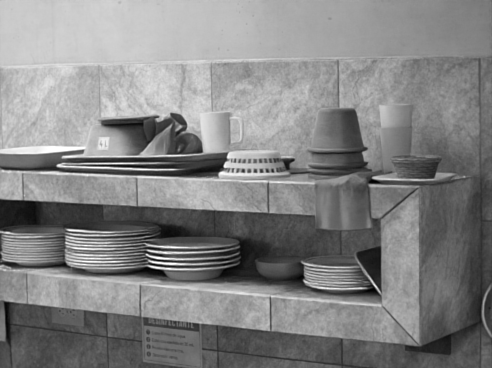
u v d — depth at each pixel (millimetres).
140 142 3283
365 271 2874
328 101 3200
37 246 3415
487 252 3009
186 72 3417
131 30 3511
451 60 3018
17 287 3386
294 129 3258
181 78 3427
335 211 2852
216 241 3315
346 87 3171
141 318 3559
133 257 3288
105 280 3231
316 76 3212
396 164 2844
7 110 3763
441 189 2838
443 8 3026
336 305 2883
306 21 3224
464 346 3058
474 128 3002
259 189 2965
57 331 3729
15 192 3362
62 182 3274
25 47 3718
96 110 3586
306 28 3225
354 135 2982
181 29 3424
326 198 2858
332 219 2858
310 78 3222
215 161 3194
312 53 3222
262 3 3287
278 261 3245
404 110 2979
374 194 2812
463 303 2949
